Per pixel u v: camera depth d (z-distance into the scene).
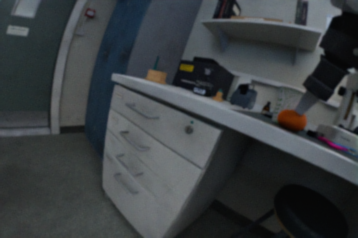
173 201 0.374
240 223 0.787
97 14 1.059
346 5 0.077
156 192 0.420
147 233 0.479
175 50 1.028
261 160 0.730
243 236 0.689
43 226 0.404
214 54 0.934
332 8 0.386
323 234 0.168
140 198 0.482
